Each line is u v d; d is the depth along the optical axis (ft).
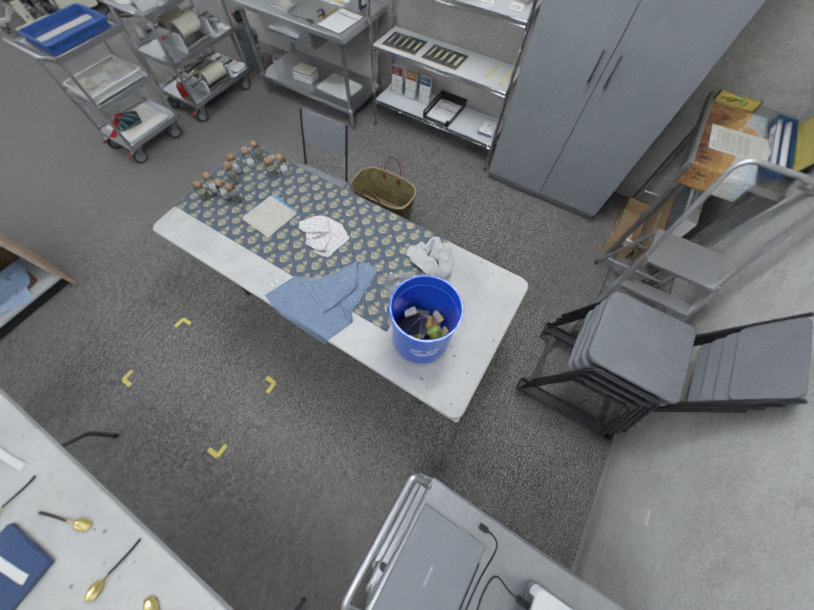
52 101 11.064
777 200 5.417
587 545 5.563
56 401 6.780
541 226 8.742
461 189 9.318
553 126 7.326
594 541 5.467
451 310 4.333
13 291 7.346
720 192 5.747
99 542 3.742
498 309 5.011
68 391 6.869
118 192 9.282
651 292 5.986
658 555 4.217
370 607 3.240
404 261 5.386
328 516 5.900
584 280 8.020
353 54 10.429
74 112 10.812
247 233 5.638
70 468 4.071
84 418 6.634
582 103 6.678
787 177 5.445
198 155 9.928
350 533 5.789
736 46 6.035
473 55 8.316
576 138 7.260
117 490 6.081
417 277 4.056
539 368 6.673
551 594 3.083
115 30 7.760
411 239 5.579
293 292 5.135
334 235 5.599
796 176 4.198
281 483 6.128
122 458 6.314
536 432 6.510
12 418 4.329
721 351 4.504
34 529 3.796
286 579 5.511
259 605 5.365
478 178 9.503
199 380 6.966
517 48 7.909
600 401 6.769
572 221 8.814
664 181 8.420
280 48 11.836
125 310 7.681
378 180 8.667
